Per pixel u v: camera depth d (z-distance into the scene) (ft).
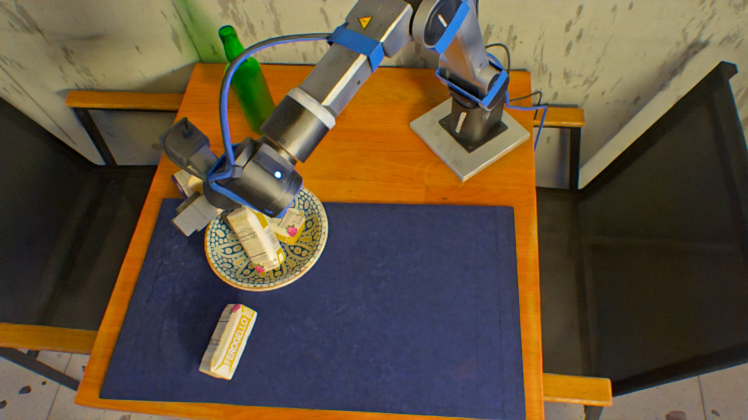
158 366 2.604
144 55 3.648
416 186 3.010
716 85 2.864
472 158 3.016
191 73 3.761
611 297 3.495
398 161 3.102
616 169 3.725
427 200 2.961
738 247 2.524
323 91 1.783
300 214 2.937
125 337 2.688
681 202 2.994
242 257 2.838
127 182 4.441
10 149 3.907
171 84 3.889
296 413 2.464
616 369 3.257
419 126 3.152
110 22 3.411
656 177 3.250
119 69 3.802
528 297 2.651
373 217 2.918
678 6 2.874
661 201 3.169
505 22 3.091
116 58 3.704
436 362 2.516
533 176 2.986
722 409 4.569
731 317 2.482
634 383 3.059
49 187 4.179
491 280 2.694
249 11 3.216
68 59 3.763
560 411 4.659
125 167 4.515
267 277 2.757
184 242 2.929
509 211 2.875
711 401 4.606
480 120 2.897
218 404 2.509
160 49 3.581
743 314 2.418
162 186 3.139
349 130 3.237
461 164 3.002
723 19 2.915
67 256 4.192
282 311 2.695
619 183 3.621
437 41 1.928
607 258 3.628
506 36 3.181
